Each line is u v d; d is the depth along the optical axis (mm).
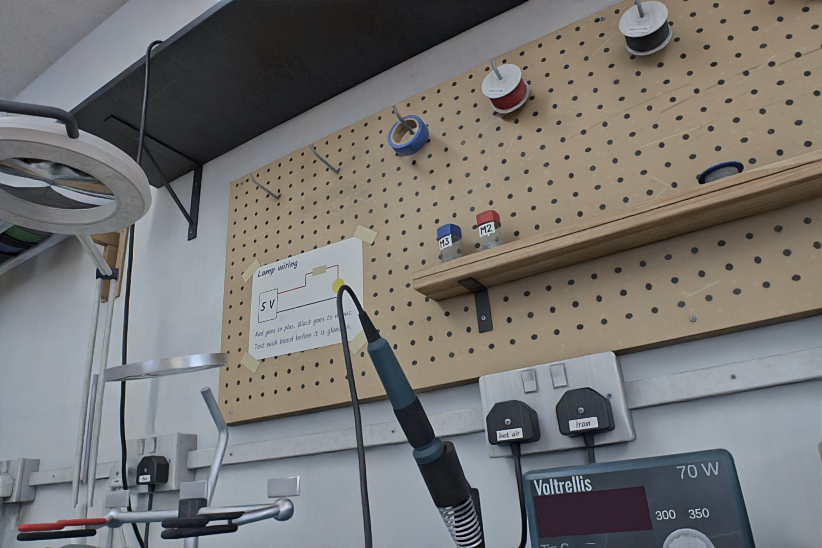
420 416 452
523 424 521
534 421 526
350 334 708
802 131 498
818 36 514
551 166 629
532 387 550
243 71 841
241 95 891
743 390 478
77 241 1258
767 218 494
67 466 1012
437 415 623
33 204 572
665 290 523
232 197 932
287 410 726
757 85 533
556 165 626
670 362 529
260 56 816
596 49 644
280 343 769
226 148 1019
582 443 511
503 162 665
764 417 473
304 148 871
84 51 1625
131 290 1069
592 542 310
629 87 607
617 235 518
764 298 476
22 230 1113
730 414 488
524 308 595
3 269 1258
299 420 749
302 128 937
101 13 1589
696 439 497
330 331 727
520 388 559
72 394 1075
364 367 682
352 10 751
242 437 795
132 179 522
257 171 917
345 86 892
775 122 514
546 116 653
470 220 665
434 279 601
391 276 702
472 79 731
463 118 719
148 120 926
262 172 909
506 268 574
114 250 1122
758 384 469
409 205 722
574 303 567
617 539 305
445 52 814
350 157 809
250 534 734
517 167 653
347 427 704
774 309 469
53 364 1151
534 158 644
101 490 935
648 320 523
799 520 437
